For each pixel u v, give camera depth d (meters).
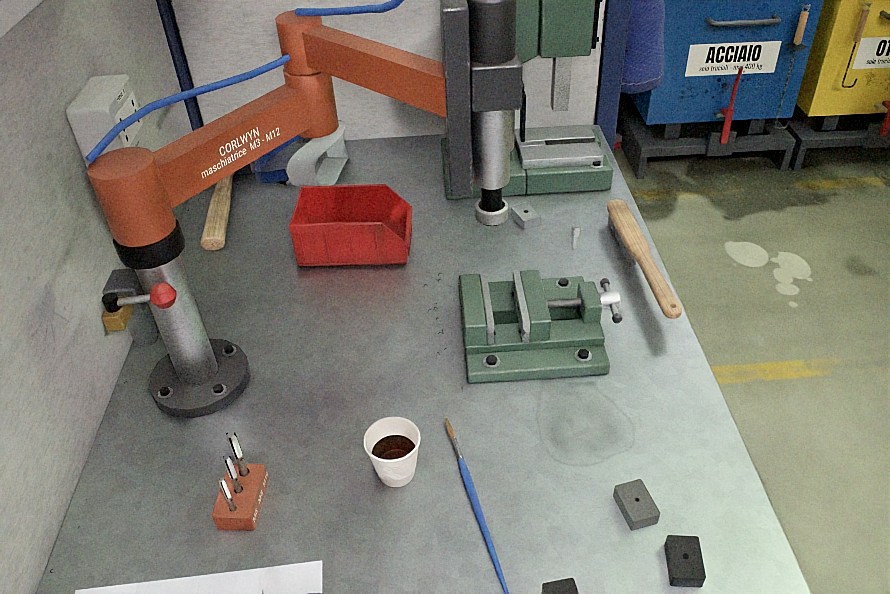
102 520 0.738
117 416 0.846
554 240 1.077
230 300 1.001
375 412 0.836
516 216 1.112
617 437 0.794
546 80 1.314
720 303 2.303
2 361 0.675
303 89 0.832
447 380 0.870
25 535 0.691
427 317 0.958
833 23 2.555
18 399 0.697
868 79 2.694
